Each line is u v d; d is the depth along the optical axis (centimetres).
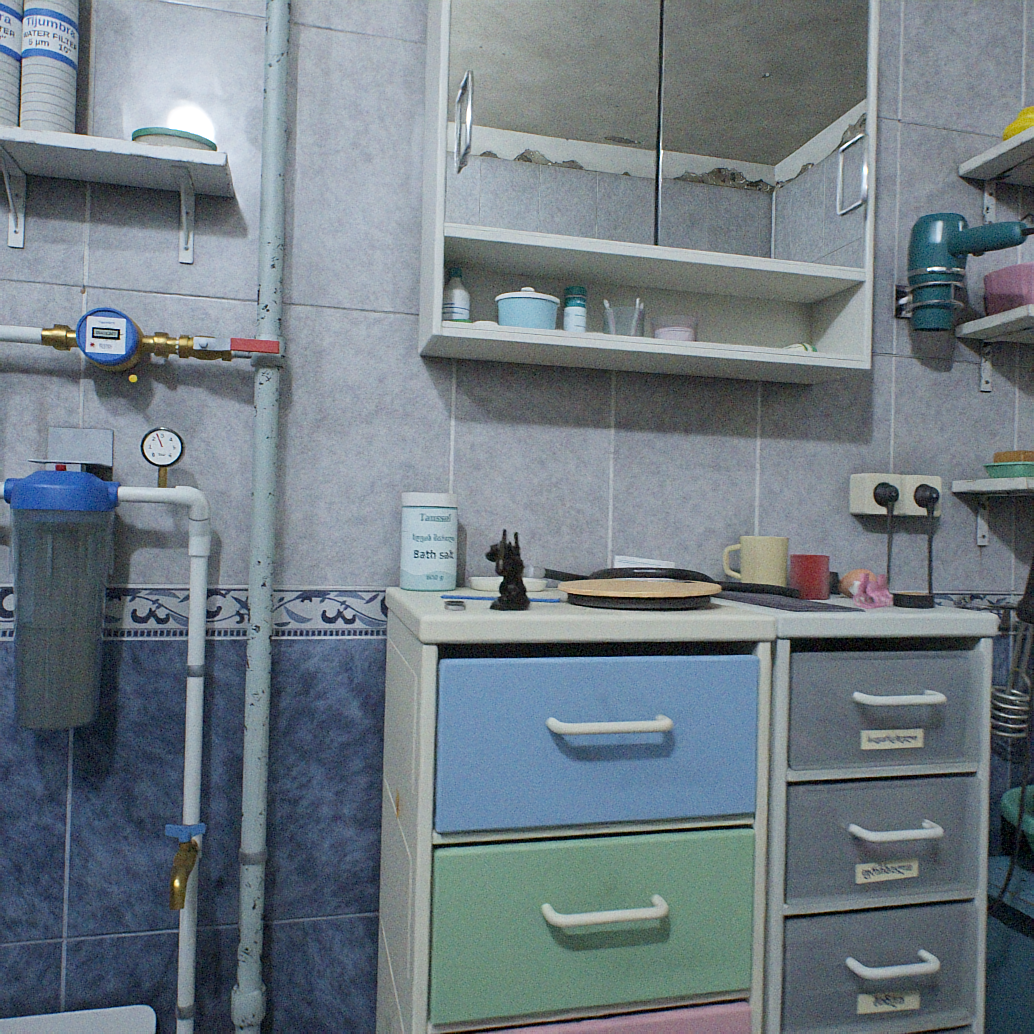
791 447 144.9
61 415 117.8
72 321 118.2
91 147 108.2
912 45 151.0
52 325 117.5
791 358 128.1
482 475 132.0
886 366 149.5
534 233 118.6
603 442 136.8
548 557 134.5
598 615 94.9
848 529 147.5
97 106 119.0
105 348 110.9
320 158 126.2
